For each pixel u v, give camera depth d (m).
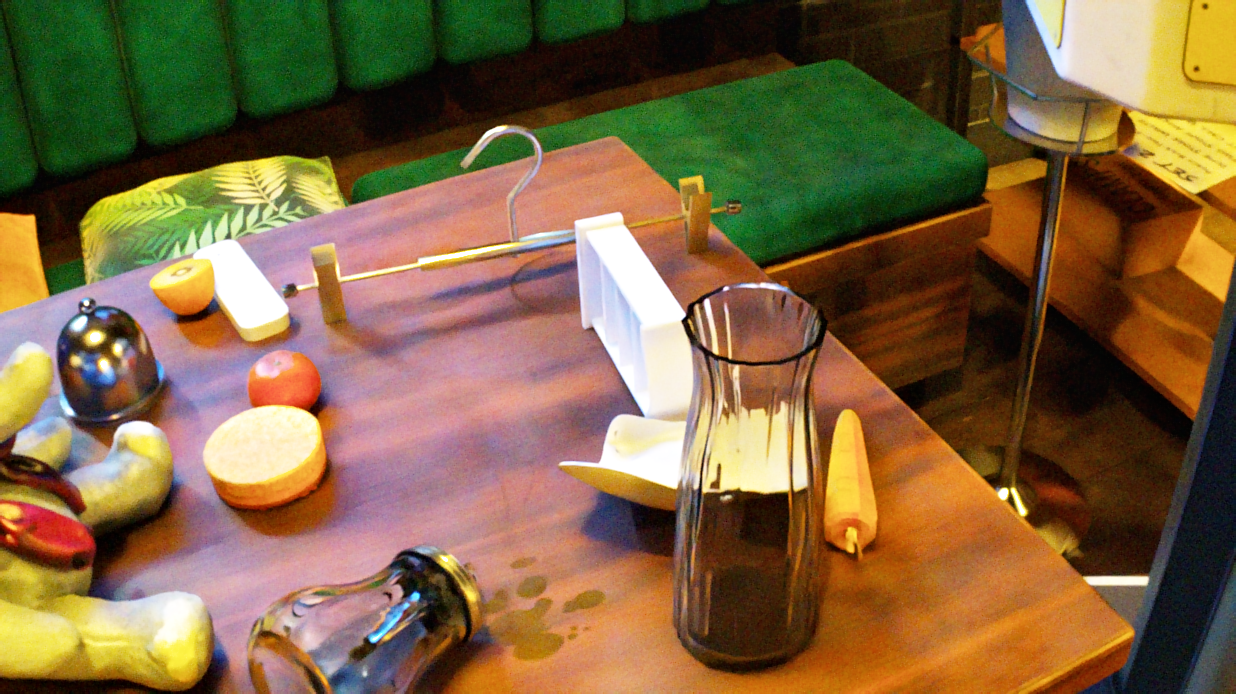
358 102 1.983
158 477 0.815
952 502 0.814
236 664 0.727
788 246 1.707
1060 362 2.159
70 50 1.650
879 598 0.753
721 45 2.220
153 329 1.003
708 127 1.864
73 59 1.659
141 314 1.021
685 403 0.855
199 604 0.709
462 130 2.075
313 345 0.976
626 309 0.898
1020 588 0.752
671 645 0.732
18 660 0.652
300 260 1.074
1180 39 0.584
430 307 1.010
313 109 1.955
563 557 0.792
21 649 0.652
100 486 0.799
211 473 0.827
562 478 0.849
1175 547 1.136
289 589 0.775
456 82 2.041
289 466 0.826
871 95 1.937
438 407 0.912
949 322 1.974
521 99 2.109
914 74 2.480
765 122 1.871
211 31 1.738
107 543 0.809
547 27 1.979
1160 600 1.170
